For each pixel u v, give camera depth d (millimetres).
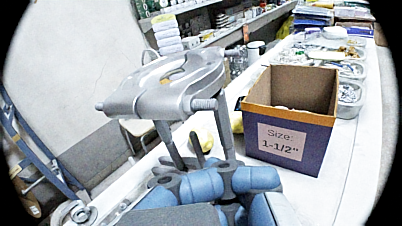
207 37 1671
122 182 516
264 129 408
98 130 1472
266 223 62
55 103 1181
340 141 463
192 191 84
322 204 346
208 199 87
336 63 686
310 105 533
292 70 508
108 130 1540
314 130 333
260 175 87
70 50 1174
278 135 393
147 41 1595
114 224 55
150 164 554
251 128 431
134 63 1574
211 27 2198
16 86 966
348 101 511
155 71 273
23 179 1054
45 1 961
